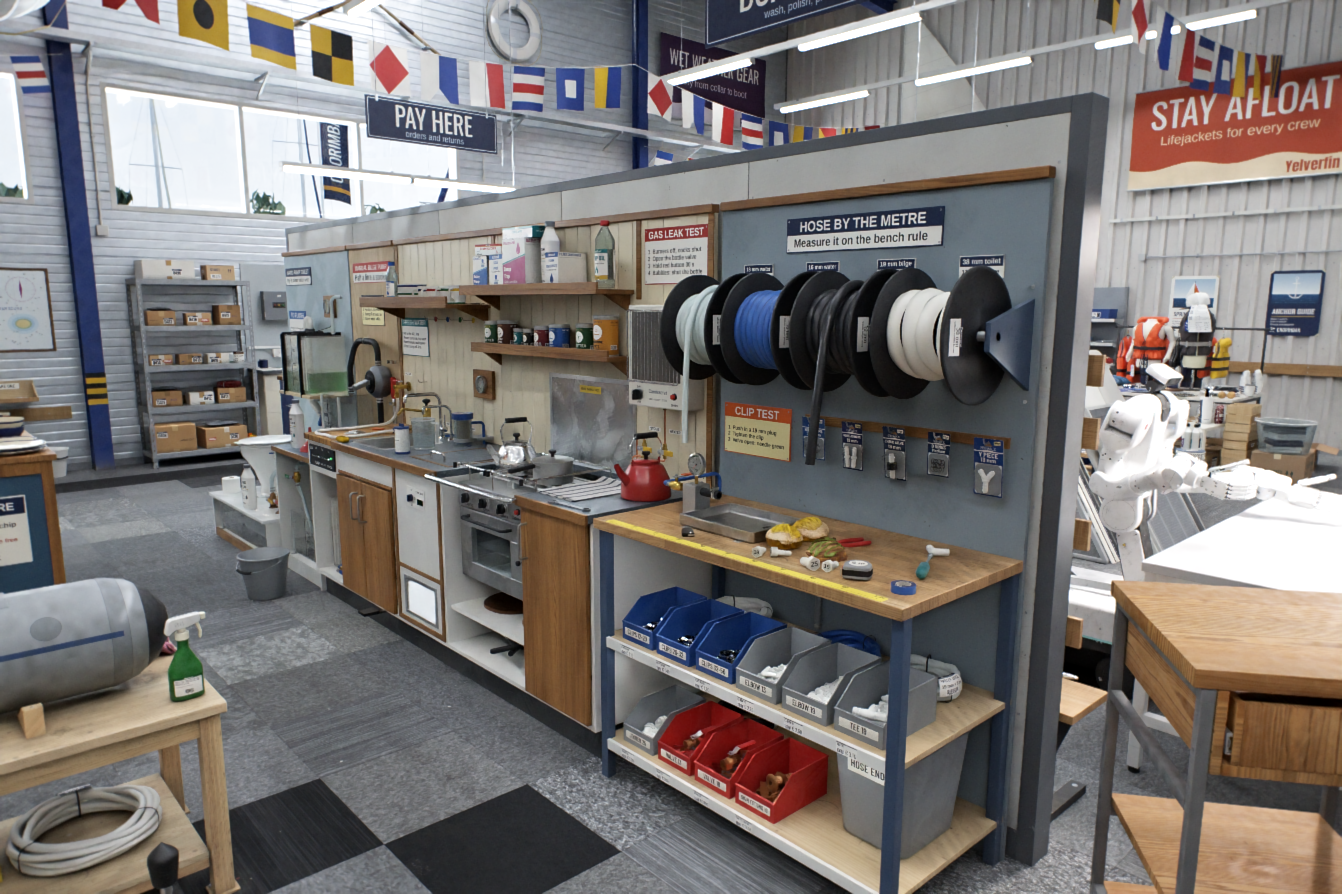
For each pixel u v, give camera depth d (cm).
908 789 227.7
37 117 795.5
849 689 231.4
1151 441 357.7
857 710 228.0
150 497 730.2
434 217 466.6
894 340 229.4
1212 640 161.1
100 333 834.3
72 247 811.2
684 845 263.2
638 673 314.7
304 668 389.7
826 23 1369.4
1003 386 239.2
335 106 967.1
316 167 789.3
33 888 221.5
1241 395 844.2
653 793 291.1
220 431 893.2
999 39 1172.4
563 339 373.5
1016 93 1162.7
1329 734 145.9
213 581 510.9
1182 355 949.1
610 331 348.8
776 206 290.3
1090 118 218.9
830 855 235.7
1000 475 238.9
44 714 225.5
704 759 274.5
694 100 1049.0
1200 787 151.6
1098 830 204.5
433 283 466.9
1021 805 253.6
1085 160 220.9
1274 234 971.2
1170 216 1039.3
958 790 263.9
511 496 339.2
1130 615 182.9
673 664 270.4
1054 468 235.5
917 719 227.9
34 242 804.7
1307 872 176.0
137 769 305.1
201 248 896.7
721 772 269.8
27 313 807.4
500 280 394.5
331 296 563.4
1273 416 991.0
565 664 310.2
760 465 308.4
